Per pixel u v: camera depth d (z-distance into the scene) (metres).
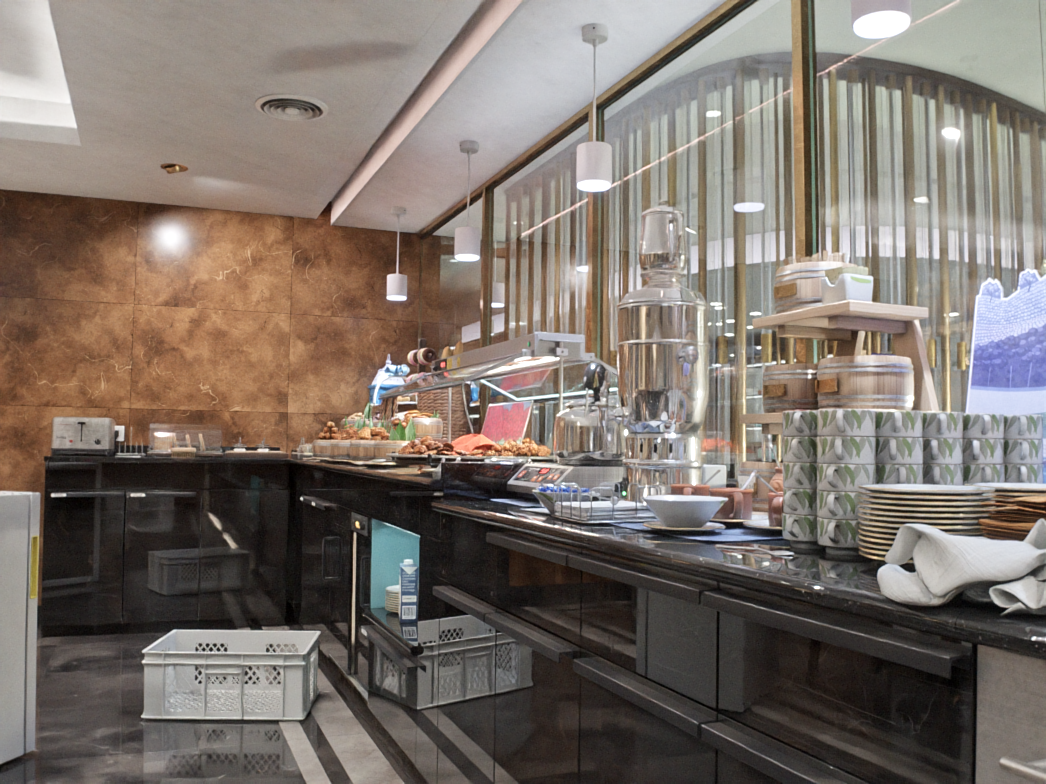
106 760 2.847
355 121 3.897
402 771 2.836
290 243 5.561
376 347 5.736
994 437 1.447
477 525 2.267
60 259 5.062
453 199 5.037
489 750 2.137
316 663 3.649
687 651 1.372
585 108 3.604
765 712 1.192
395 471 3.138
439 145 4.117
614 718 1.576
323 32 3.034
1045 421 1.654
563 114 3.705
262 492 5.021
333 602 3.974
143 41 3.095
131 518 4.756
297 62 3.281
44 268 5.028
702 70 3.284
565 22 2.882
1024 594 0.843
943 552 0.904
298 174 4.687
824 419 1.369
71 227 5.091
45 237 5.037
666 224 2.187
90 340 5.105
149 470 4.802
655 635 1.460
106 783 2.653
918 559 0.944
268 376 5.475
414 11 2.880
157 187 4.936
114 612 4.701
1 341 4.928
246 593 4.962
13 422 4.933
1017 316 1.752
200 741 3.067
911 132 3.203
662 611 1.443
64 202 5.082
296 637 3.717
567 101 3.562
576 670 1.655
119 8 2.848
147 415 5.204
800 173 2.377
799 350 2.361
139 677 3.874
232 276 5.421
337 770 2.831
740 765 1.237
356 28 3.004
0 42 3.619
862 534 1.257
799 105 2.386
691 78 3.324
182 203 5.275
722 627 1.291
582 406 2.453
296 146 4.236
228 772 2.784
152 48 3.153
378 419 4.824
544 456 3.144
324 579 4.015
